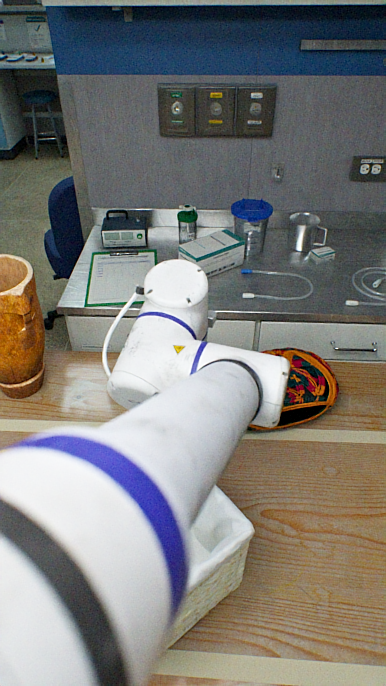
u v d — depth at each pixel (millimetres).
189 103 1530
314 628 859
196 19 1413
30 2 4519
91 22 1433
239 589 912
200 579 729
